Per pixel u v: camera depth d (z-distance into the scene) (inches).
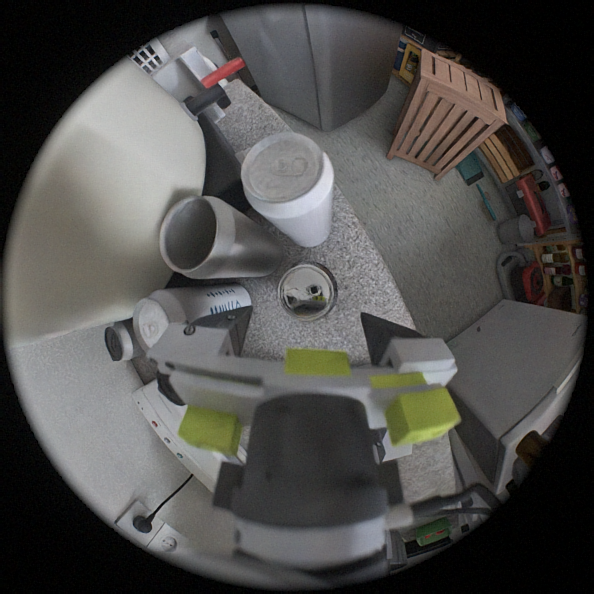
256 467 2.04
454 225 37.19
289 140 4.25
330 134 39.96
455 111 15.34
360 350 10.82
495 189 32.28
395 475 2.09
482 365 25.01
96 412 8.99
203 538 8.02
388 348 4.48
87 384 9.48
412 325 10.14
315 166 4.17
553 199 18.30
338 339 10.98
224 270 5.70
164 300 5.60
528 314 23.17
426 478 10.87
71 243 2.76
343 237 10.30
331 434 2.24
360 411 2.78
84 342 10.86
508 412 13.73
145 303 5.69
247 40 16.42
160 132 4.01
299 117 38.91
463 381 25.69
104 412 9.67
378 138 37.84
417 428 2.31
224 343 4.14
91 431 7.64
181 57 10.94
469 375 25.71
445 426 2.28
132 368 14.67
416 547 10.39
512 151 23.25
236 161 7.31
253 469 2.04
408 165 37.51
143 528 4.82
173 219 5.29
